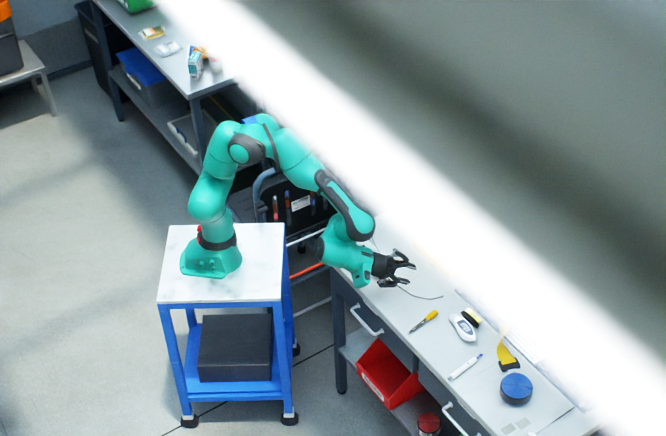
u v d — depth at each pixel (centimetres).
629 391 21.0
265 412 386.6
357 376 398.2
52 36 550.2
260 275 337.5
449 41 22.8
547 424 278.5
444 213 25.0
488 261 23.9
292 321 390.5
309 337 414.5
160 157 508.7
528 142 21.9
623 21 17.8
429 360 297.1
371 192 387.7
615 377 21.3
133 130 526.7
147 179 495.8
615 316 19.6
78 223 472.9
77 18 552.6
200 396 368.1
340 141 28.2
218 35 33.0
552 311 22.5
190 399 368.6
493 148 21.8
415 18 23.7
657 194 18.9
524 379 284.7
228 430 380.8
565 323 22.2
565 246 20.2
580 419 279.3
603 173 20.0
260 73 31.2
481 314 308.6
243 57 31.9
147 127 528.3
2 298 437.6
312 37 26.3
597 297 19.9
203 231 329.1
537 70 20.5
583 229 19.9
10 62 509.4
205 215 311.5
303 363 404.2
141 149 514.2
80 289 440.1
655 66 17.6
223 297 330.4
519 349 297.4
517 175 21.2
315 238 459.5
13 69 512.8
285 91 30.2
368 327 323.4
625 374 21.0
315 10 26.5
